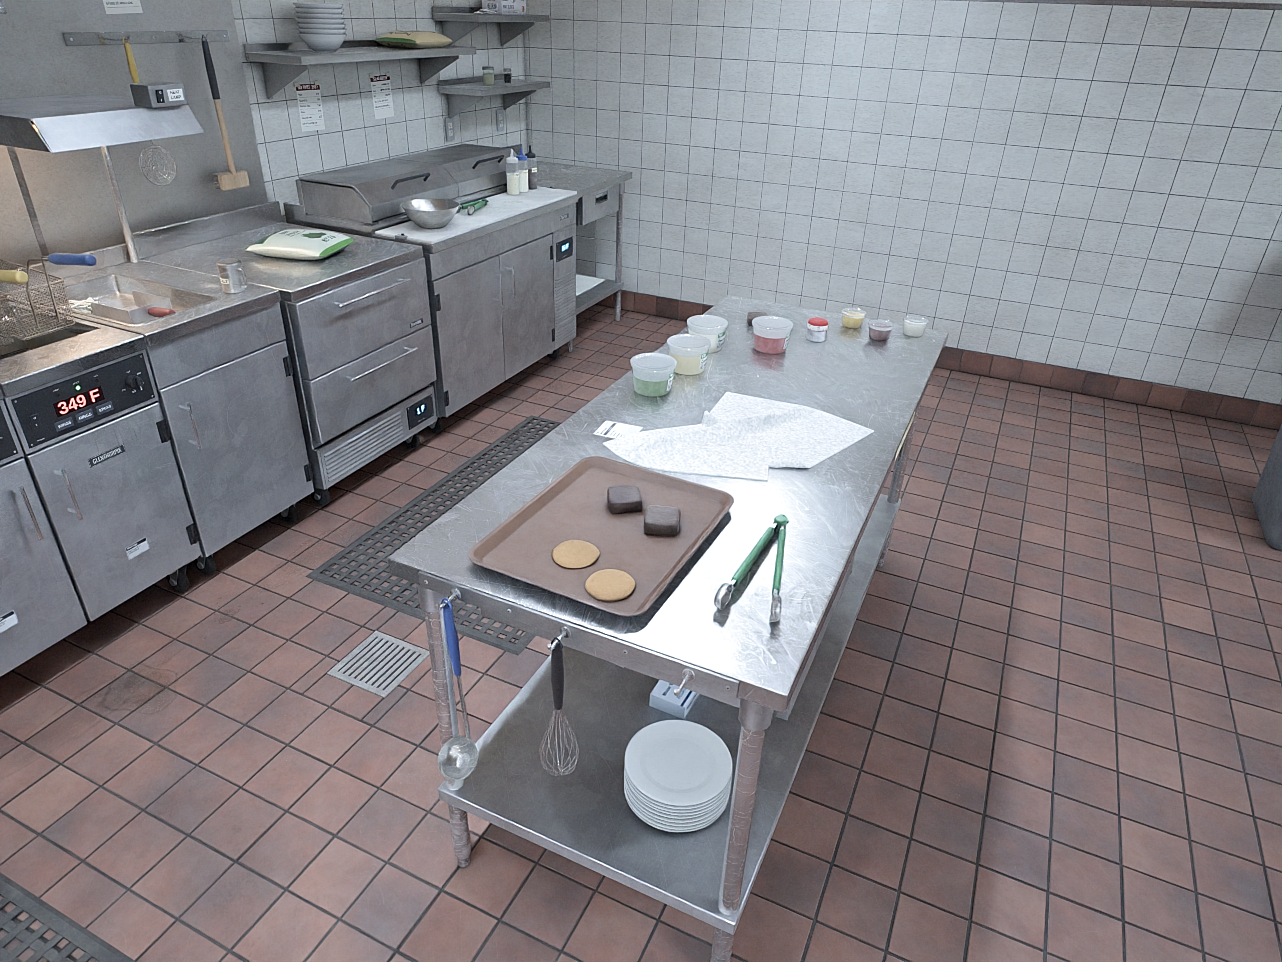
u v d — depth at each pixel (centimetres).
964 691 252.0
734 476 179.1
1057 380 454.3
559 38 491.3
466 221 365.1
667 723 186.7
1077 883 197.3
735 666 128.2
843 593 246.5
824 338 253.3
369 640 264.0
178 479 259.9
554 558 149.8
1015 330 453.4
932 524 333.4
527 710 202.4
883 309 479.0
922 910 190.3
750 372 230.8
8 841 198.7
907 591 294.4
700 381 224.3
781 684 125.1
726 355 241.4
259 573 292.6
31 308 230.2
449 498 338.9
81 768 217.9
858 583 251.0
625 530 159.4
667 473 180.0
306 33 342.2
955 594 293.8
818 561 153.1
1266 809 217.4
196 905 186.3
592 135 509.0
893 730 237.5
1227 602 294.3
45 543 226.5
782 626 136.7
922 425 412.6
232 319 263.7
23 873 191.8
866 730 237.2
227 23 325.5
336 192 344.1
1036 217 424.8
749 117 464.3
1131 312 425.1
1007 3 391.0
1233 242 393.8
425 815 208.8
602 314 544.0
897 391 222.3
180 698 240.2
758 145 468.8
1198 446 401.1
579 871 196.3
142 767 218.7
